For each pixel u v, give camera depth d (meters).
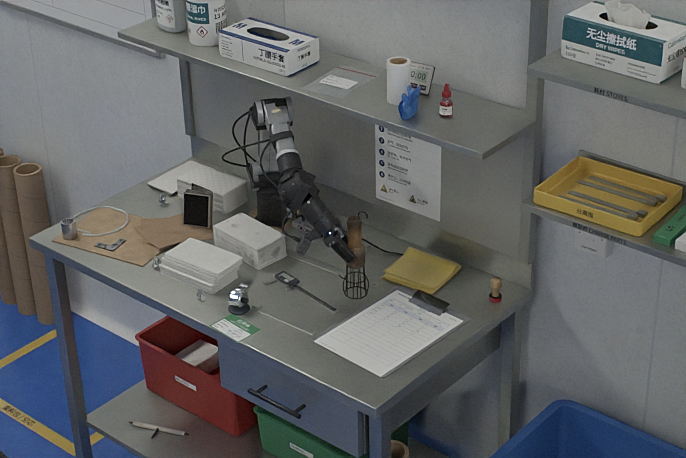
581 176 3.000
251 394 3.108
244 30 3.386
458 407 3.695
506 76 3.123
